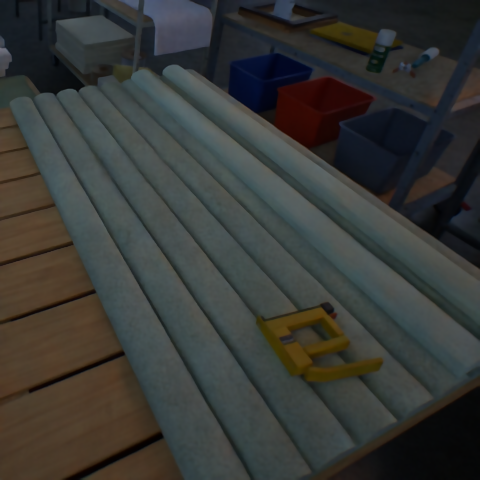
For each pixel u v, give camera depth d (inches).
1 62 91.99
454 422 57.08
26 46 171.82
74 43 133.57
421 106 70.91
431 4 236.47
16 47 170.70
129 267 40.20
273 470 26.01
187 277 38.57
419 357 32.22
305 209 43.70
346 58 86.02
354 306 36.21
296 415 28.70
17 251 42.17
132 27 194.22
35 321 35.75
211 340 33.02
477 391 60.54
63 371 32.27
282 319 33.80
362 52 87.02
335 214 45.80
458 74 65.33
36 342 34.18
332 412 29.66
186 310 35.18
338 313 35.19
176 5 101.67
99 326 35.46
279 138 55.46
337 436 27.57
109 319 35.73
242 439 27.61
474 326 34.81
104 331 35.09
